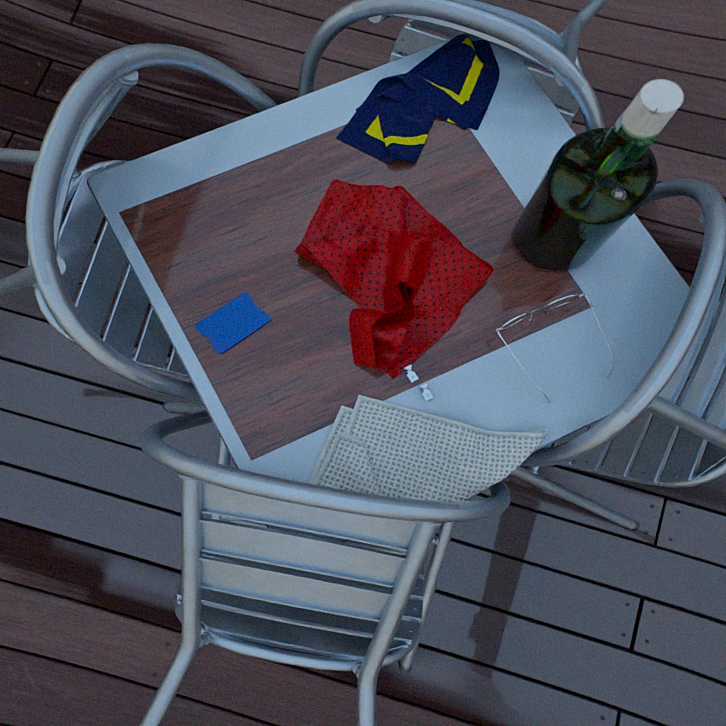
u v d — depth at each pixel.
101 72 0.741
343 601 0.788
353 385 0.835
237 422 0.821
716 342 0.818
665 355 0.730
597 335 0.858
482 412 0.829
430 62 0.964
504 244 0.890
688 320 0.730
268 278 0.872
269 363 0.841
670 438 1.062
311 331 0.854
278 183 0.910
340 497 0.690
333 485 0.791
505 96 0.952
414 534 0.753
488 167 0.921
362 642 0.908
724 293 0.822
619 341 0.857
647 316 0.866
